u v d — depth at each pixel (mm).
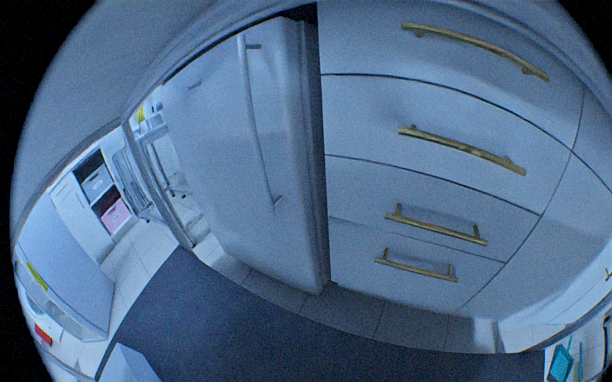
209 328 395
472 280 351
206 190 522
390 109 225
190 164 472
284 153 310
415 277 430
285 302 700
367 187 330
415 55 154
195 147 406
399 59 168
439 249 343
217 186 474
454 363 291
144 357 253
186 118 345
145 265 789
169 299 442
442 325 562
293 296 721
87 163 606
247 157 352
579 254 123
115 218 885
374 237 401
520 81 93
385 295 540
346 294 722
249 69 217
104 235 744
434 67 154
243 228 559
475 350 437
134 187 1151
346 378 316
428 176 265
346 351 370
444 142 185
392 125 240
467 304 413
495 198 222
